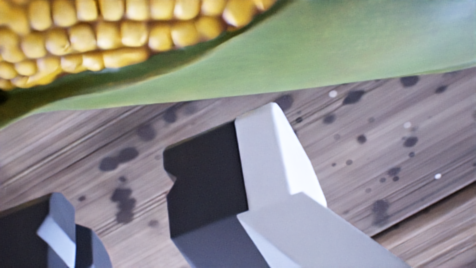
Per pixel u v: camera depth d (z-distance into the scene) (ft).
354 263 0.340
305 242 0.356
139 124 0.799
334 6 0.523
